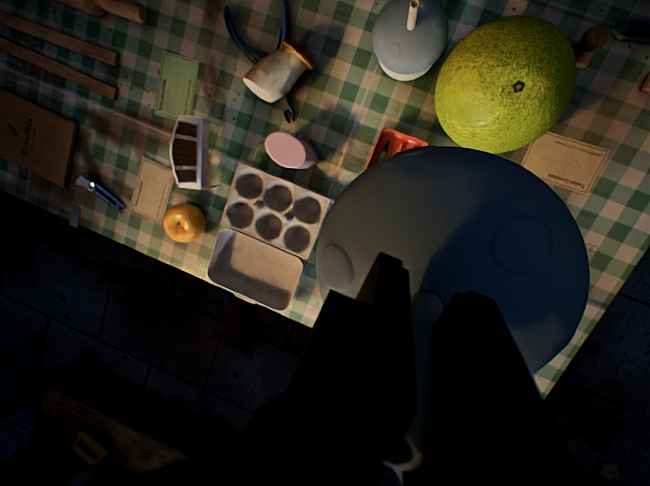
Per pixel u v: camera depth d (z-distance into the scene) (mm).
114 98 518
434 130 453
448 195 85
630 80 403
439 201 85
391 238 90
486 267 82
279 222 516
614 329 1151
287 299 535
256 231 494
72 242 1471
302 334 1368
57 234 1476
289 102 478
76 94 534
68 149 547
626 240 440
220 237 512
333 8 442
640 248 439
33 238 1503
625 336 1149
